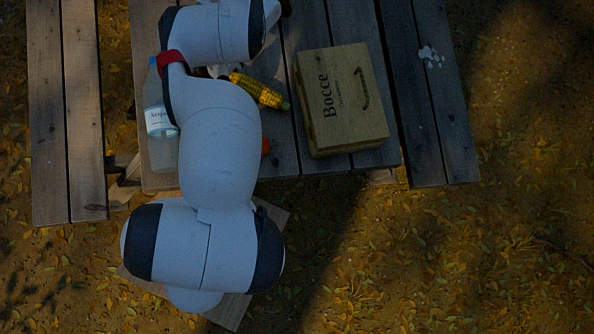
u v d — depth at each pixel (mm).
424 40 1523
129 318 1749
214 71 854
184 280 513
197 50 673
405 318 1792
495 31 2036
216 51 672
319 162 1116
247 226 512
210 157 471
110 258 1789
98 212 1375
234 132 490
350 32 1183
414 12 1543
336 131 1037
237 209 505
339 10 1193
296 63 1093
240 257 506
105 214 1375
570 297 1834
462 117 1479
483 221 1876
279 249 524
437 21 1538
